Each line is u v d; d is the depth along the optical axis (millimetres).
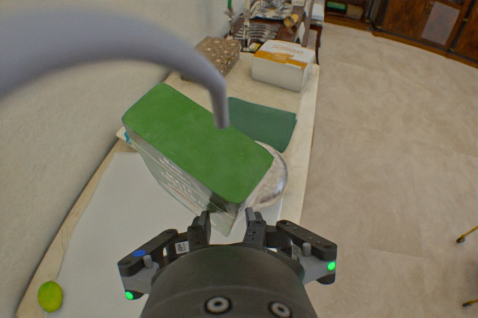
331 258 138
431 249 1317
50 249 440
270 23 1322
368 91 2275
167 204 515
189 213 503
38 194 416
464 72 2747
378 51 2842
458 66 2839
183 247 181
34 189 404
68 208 506
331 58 2640
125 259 138
